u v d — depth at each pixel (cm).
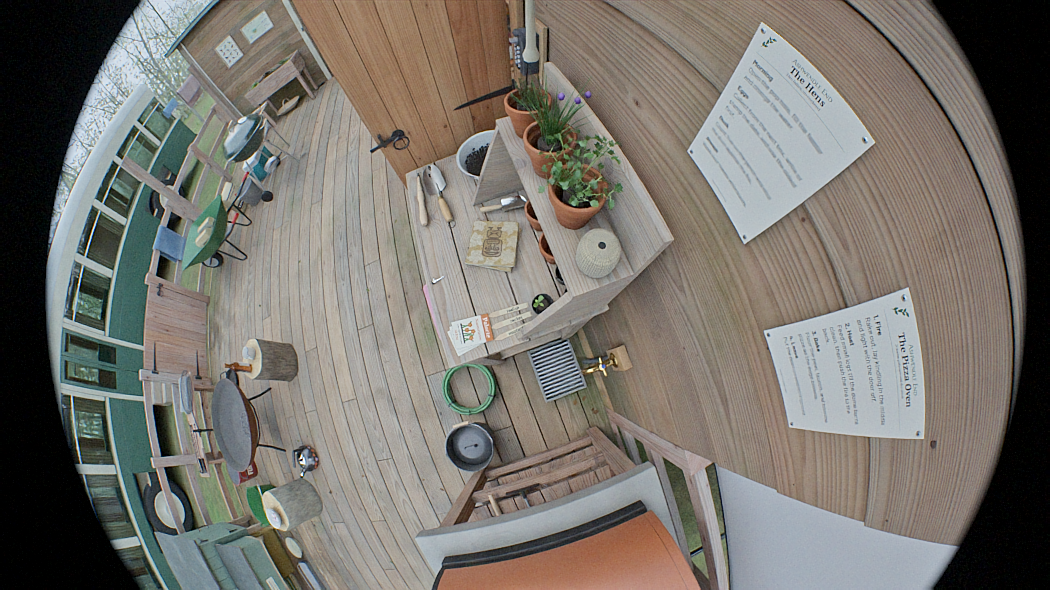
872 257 11.5
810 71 10.1
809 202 17.0
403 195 194.3
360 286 175.9
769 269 25.6
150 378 67.0
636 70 33.0
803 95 12.2
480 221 86.3
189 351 128.8
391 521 134.0
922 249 6.0
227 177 210.9
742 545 53.0
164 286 104.0
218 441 99.6
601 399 157.5
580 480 104.2
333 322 169.3
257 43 131.0
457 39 60.7
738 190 25.7
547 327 77.6
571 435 152.3
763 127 18.4
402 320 169.9
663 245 38.2
